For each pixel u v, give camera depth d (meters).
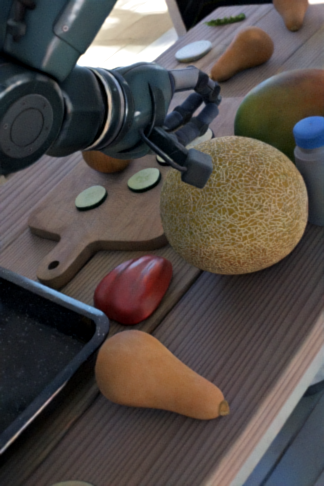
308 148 0.606
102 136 0.413
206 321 0.606
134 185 0.799
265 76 0.974
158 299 0.641
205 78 0.498
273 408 0.522
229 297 0.621
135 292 0.635
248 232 0.556
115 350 0.520
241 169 0.556
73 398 0.586
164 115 0.448
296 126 0.615
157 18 4.232
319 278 0.597
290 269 0.621
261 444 0.599
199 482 0.470
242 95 0.949
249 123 0.708
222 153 0.569
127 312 0.630
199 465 0.483
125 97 0.417
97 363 0.530
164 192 0.597
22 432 0.541
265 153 0.572
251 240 0.560
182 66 1.120
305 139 0.600
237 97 0.910
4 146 0.340
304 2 1.084
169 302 0.645
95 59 3.992
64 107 0.369
